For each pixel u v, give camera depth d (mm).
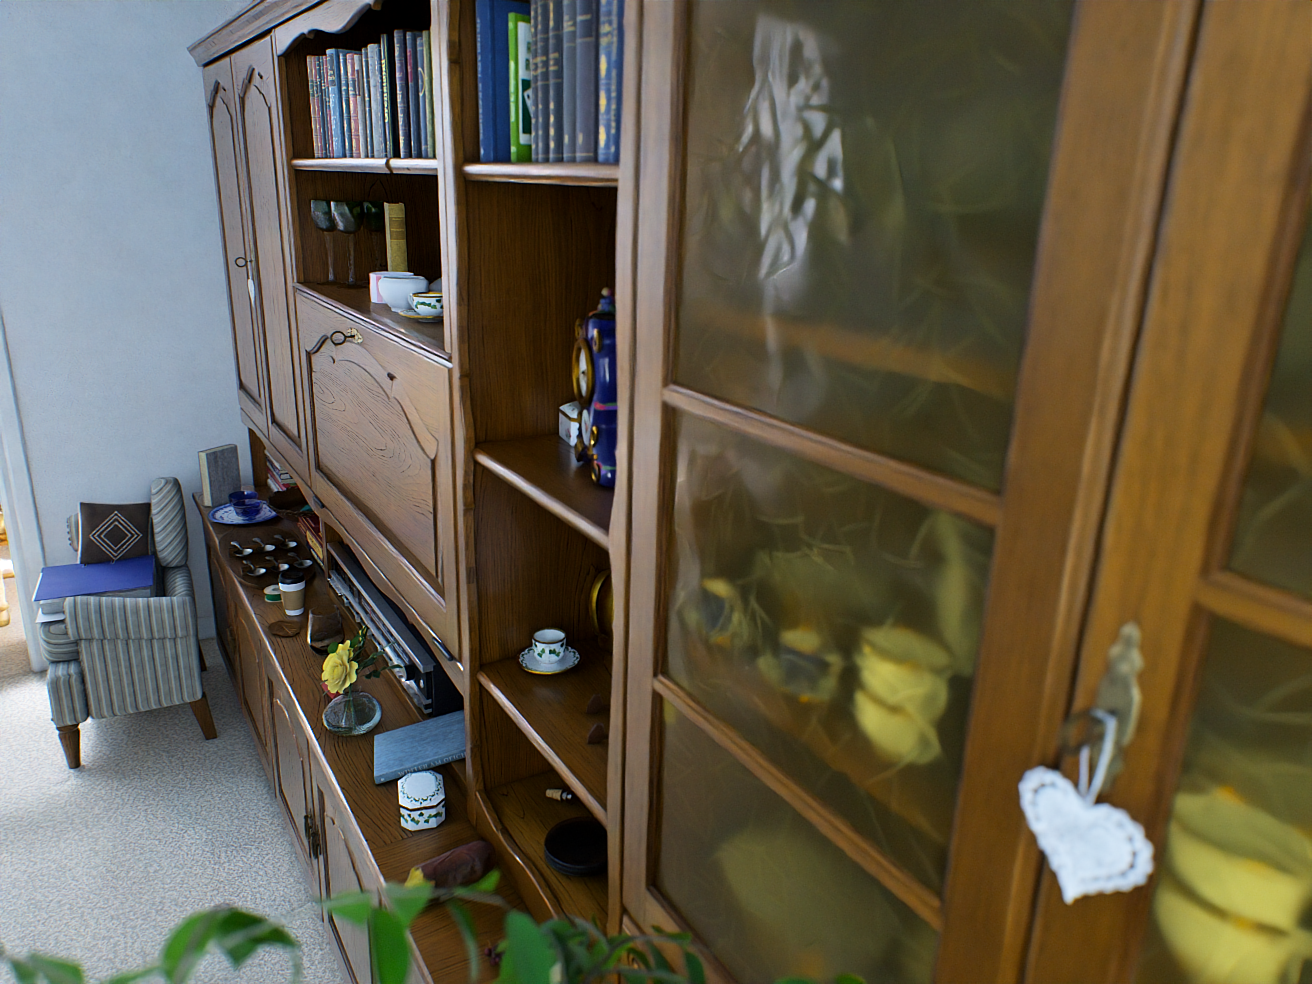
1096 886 588
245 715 3108
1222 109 480
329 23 1799
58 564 3565
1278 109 459
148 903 2502
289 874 2615
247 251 2843
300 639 2383
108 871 2611
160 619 2982
